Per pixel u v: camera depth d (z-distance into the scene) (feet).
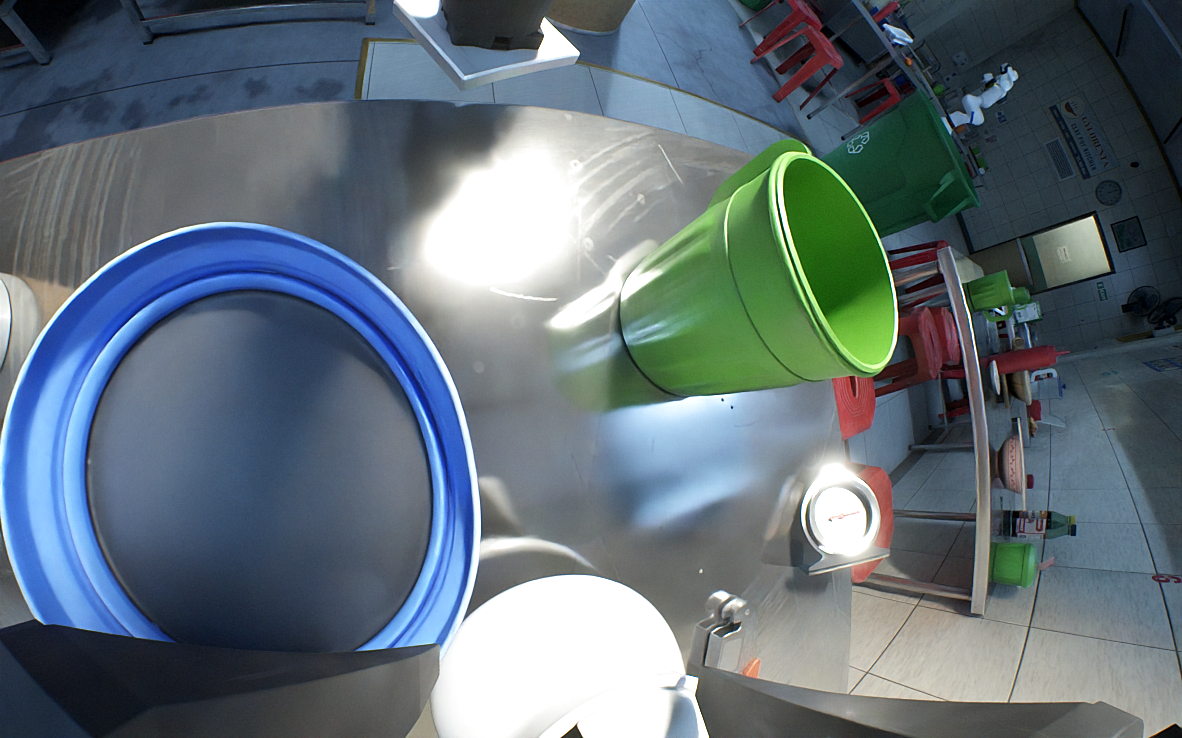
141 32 1.660
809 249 0.512
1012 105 9.805
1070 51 6.391
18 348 0.211
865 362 0.386
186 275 0.322
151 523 0.276
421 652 0.221
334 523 0.383
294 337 0.401
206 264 0.328
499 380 0.515
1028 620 1.396
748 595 0.634
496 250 0.543
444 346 0.492
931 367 3.694
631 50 4.485
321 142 0.452
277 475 0.361
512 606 0.360
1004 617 1.563
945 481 4.249
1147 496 1.459
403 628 0.368
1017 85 9.207
